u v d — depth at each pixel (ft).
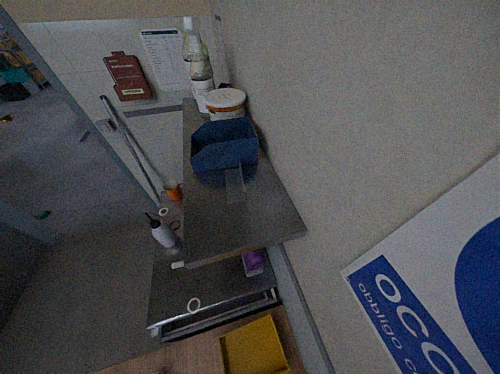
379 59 0.409
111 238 6.041
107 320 4.491
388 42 0.383
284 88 0.912
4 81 14.866
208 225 1.037
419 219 0.390
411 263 0.430
